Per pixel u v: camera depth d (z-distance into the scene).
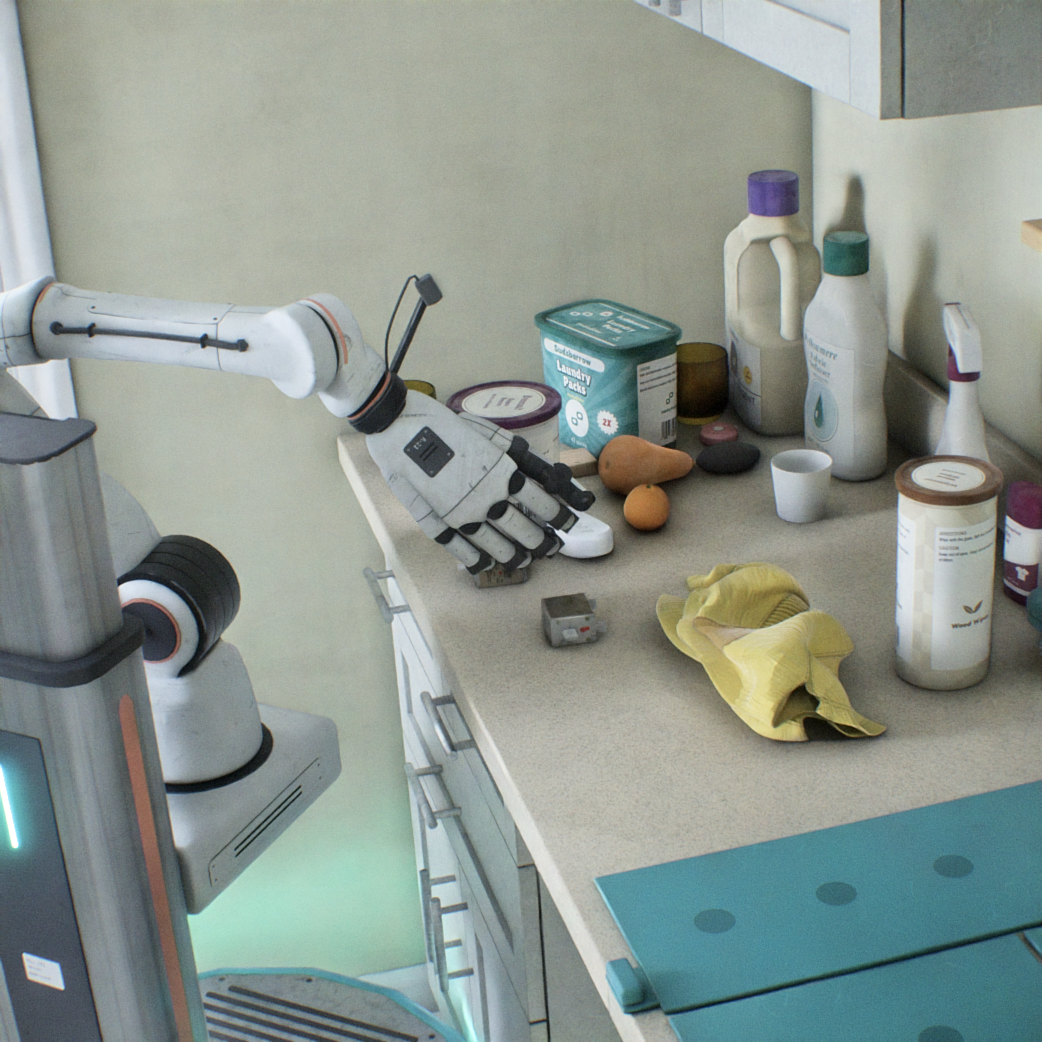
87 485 1.708
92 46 2.186
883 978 1.398
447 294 2.412
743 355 2.344
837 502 2.165
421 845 2.579
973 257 2.072
